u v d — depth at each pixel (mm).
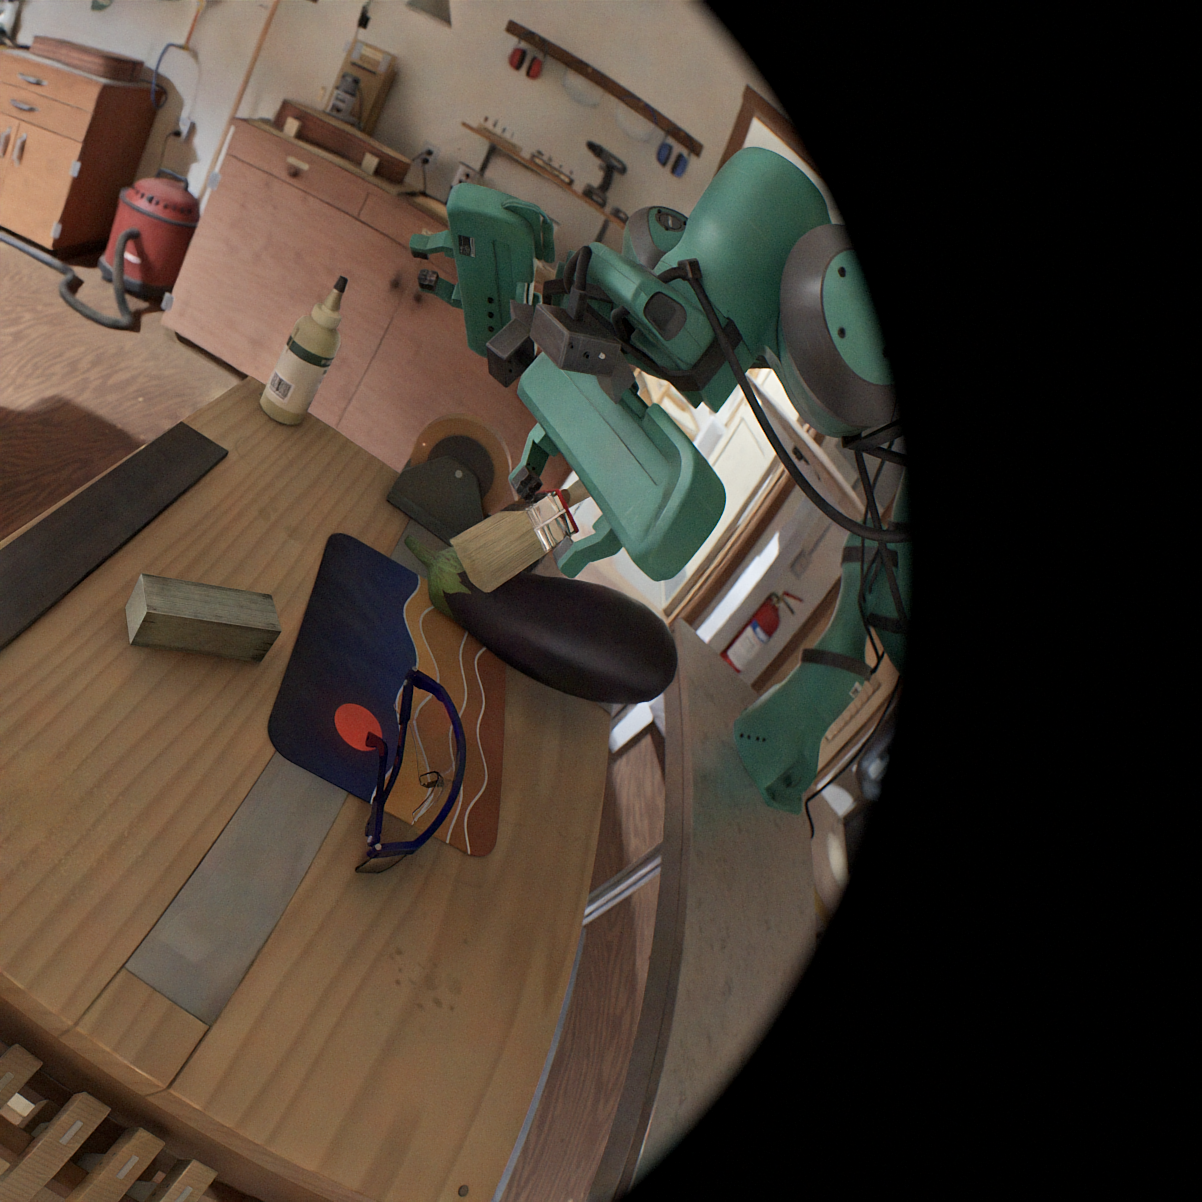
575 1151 904
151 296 3021
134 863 414
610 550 371
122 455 2137
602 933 1345
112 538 597
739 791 649
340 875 438
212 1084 324
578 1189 827
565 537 398
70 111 2570
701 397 327
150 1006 352
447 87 2141
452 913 431
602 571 2598
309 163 2086
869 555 522
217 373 2674
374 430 2384
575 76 1806
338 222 2130
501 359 526
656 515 320
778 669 2118
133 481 657
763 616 2024
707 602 2292
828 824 1899
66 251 3033
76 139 2619
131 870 410
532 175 2118
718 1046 377
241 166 2219
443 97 2171
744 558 2115
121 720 485
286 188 2172
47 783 438
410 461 779
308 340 756
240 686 532
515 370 540
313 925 408
